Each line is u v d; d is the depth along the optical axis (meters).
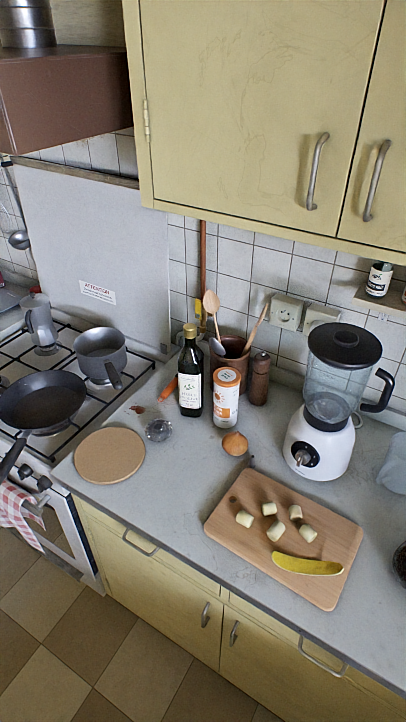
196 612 1.136
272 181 0.639
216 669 1.344
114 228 1.221
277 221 0.670
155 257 1.197
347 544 0.873
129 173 1.161
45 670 1.435
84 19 0.989
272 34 0.534
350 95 0.527
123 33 0.960
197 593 1.051
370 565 0.854
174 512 0.942
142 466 1.039
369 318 1.028
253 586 0.820
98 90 0.783
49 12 0.900
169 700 1.374
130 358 1.437
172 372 1.320
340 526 0.905
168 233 1.206
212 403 1.214
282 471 1.031
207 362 1.361
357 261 0.965
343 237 0.630
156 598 1.256
